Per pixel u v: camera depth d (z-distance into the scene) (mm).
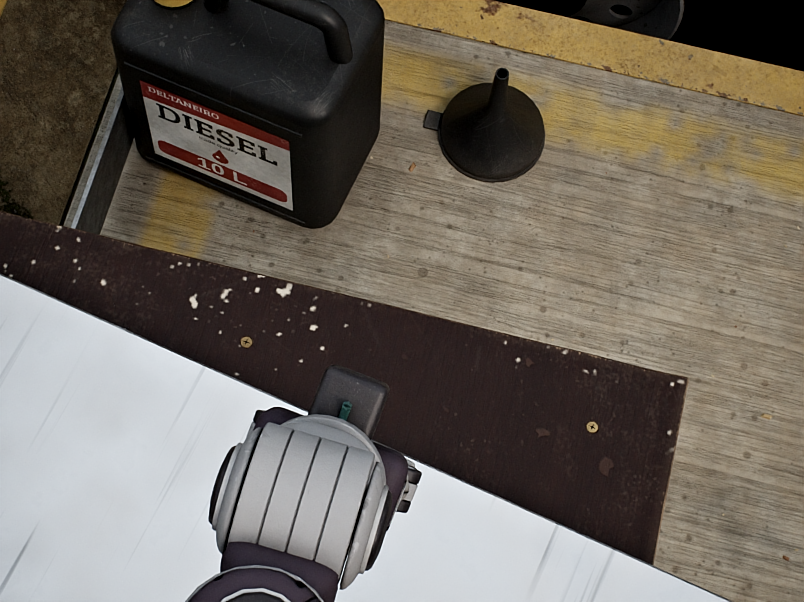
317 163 1743
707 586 1757
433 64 1997
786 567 1768
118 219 1905
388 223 1913
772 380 1850
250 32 1692
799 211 1934
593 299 1883
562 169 1946
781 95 1990
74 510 935
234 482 463
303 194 1811
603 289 1888
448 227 1913
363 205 1921
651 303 1883
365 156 1912
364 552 467
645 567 931
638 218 1924
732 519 1787
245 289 1006
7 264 1009
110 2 2742
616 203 1931
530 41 2009
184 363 971
